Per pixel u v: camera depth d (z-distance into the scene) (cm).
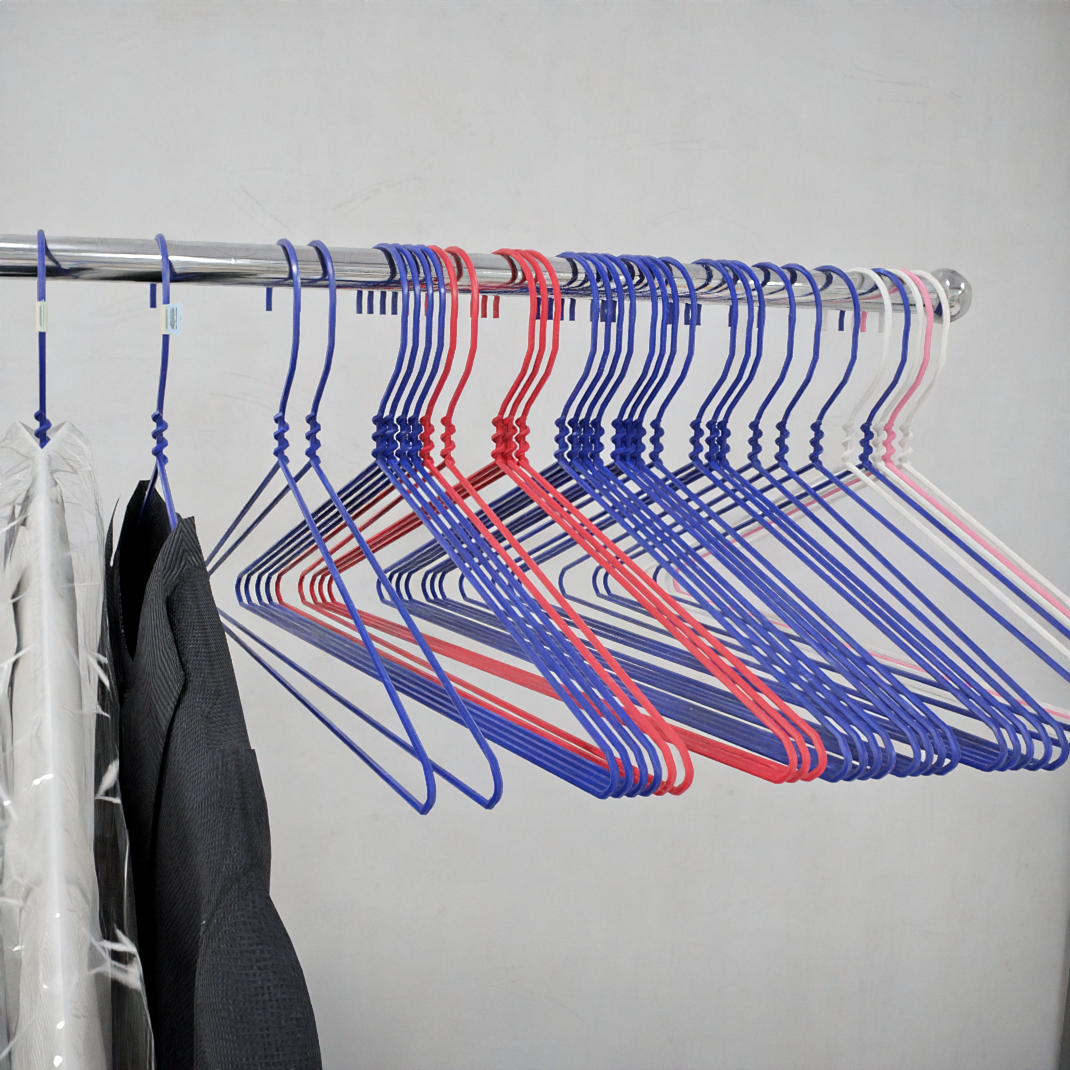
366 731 113.2
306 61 104.6
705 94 113.7
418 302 60.8
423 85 107.3
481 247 110.3
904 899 129.9
